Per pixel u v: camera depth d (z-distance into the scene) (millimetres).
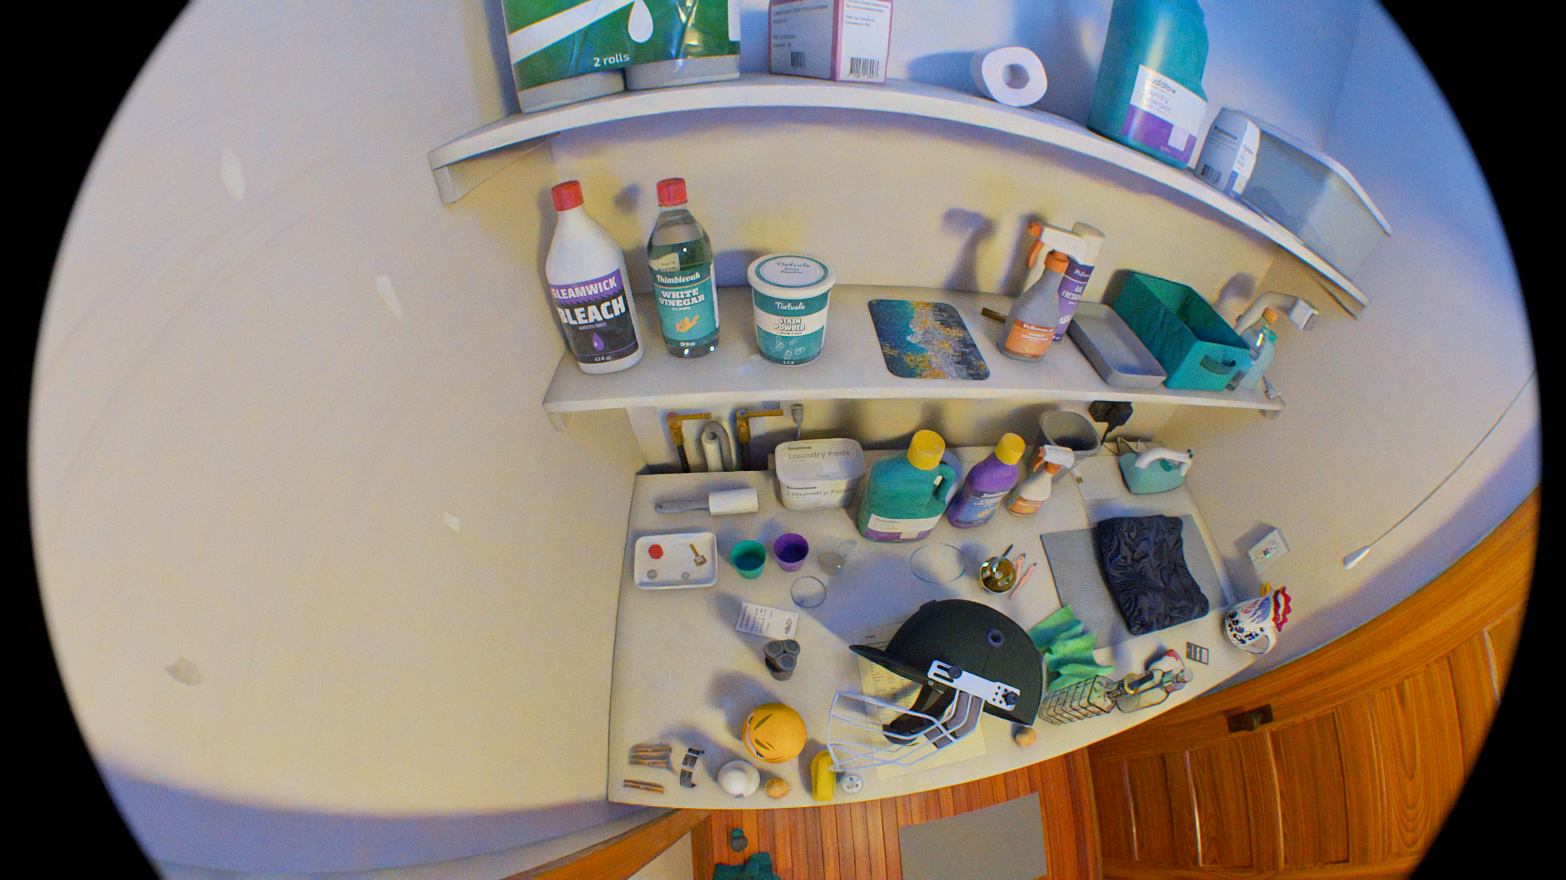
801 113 502
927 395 591
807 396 583
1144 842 836
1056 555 885
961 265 715
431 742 255
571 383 583
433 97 233
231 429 117
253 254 113
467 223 347
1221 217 542
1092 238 502
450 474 356
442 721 279
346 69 124
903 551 910
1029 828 1163
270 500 147
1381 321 304
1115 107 298
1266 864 326
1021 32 368
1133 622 738
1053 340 661
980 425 1079
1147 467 958
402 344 280
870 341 640
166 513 68
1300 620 541
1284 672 518
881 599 844
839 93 272
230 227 89
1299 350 563
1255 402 617
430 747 251
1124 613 766
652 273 508
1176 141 297
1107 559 827
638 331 582
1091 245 510
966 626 601
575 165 528
